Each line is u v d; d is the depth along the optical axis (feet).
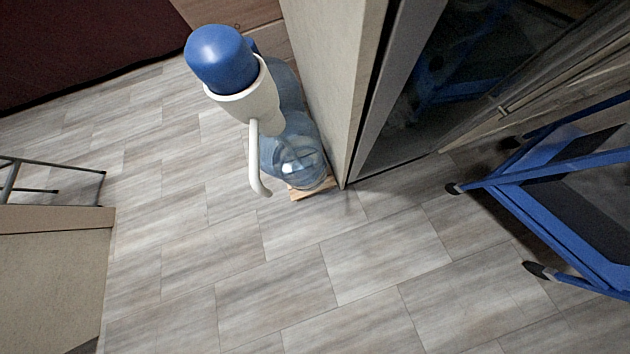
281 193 2.662
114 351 2.183
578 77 0.873
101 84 4.077
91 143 3.459
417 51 0.432
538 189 1.537
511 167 1.743
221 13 1.372
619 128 1.446
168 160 3.109
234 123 3.236
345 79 0.503
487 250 2.120
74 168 2.782
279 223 2.508
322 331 2.023
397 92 0.580
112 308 2.359
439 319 1.946
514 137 2.354
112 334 2.251
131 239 2.671
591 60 0.894
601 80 1.418
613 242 1.311
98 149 3.383
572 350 1.750
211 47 0.569
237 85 0.677
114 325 2.284
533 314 1.875
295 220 2.498
